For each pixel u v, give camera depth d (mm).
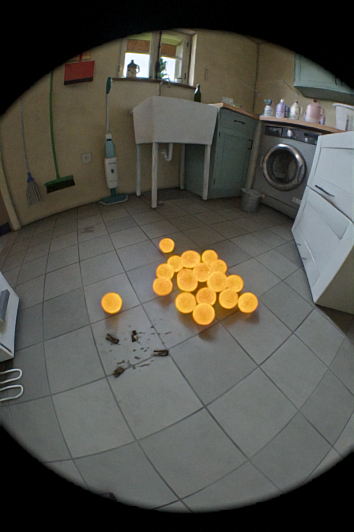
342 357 425
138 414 323
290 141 1040
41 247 840
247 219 1239
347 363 402
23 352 371
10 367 312
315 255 724
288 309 607
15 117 493
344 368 390
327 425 256
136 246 873
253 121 1141
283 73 905
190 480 192
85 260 765
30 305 522
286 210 1388
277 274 767
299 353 462
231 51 829
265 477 179
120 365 422
